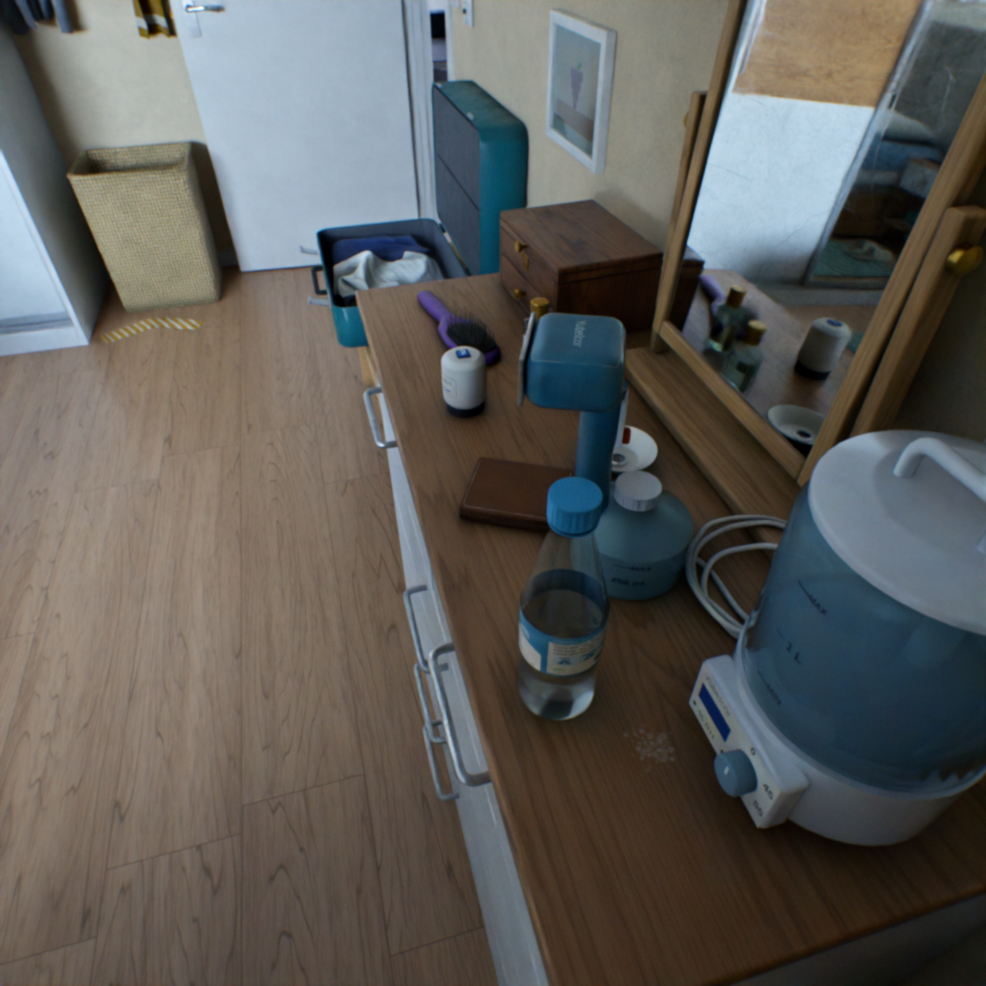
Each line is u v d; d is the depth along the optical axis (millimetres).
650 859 467
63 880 1255
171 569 1824
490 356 937
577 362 496
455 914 1209
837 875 459
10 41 2508
